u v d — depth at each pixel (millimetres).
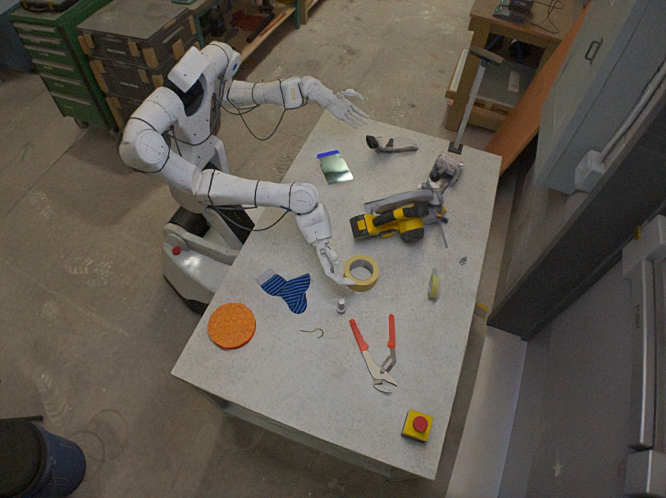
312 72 3252
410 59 3398
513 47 3001
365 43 3521
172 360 1944
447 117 2981
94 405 1803
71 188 2538
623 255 1230
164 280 2185
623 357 1118
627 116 1130
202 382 1172
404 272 1393
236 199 1255
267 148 2754
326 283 1364
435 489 1656
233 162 2677
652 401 859
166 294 2140
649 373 898
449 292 1355
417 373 1203
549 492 1225
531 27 2121
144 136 1030
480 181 1633
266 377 1187
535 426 1544
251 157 2704
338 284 1363
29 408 1770
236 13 3287
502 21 2138
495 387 1900
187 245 1862
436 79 3246
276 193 1242
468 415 1831
